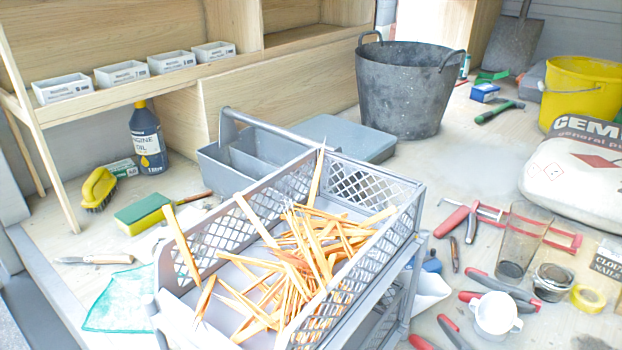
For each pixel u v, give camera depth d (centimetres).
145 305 47.1
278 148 122.8
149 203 101.1
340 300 44.3
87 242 94.6
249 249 57.4
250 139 125.8
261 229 52.1
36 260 88.9
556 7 207.8
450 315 76.6
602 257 84.1
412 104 132.4
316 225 60.7
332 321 44.0
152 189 114.9
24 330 91.5
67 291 81.1
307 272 52.5
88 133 119.5
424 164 128.1
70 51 106.6
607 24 196.5
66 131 114.3
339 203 67.2
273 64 126.6
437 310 77.6
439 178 120.7
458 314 76.8
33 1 96.0
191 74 106.4
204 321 42.2
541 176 100.3
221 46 127.7
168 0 122.9
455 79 134.6
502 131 150.5
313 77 144.4
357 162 60.9
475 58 220.5
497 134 148.2
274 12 158.1
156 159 119.3
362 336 68.9
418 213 58.0
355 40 156.4
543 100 146.7
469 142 142.1
